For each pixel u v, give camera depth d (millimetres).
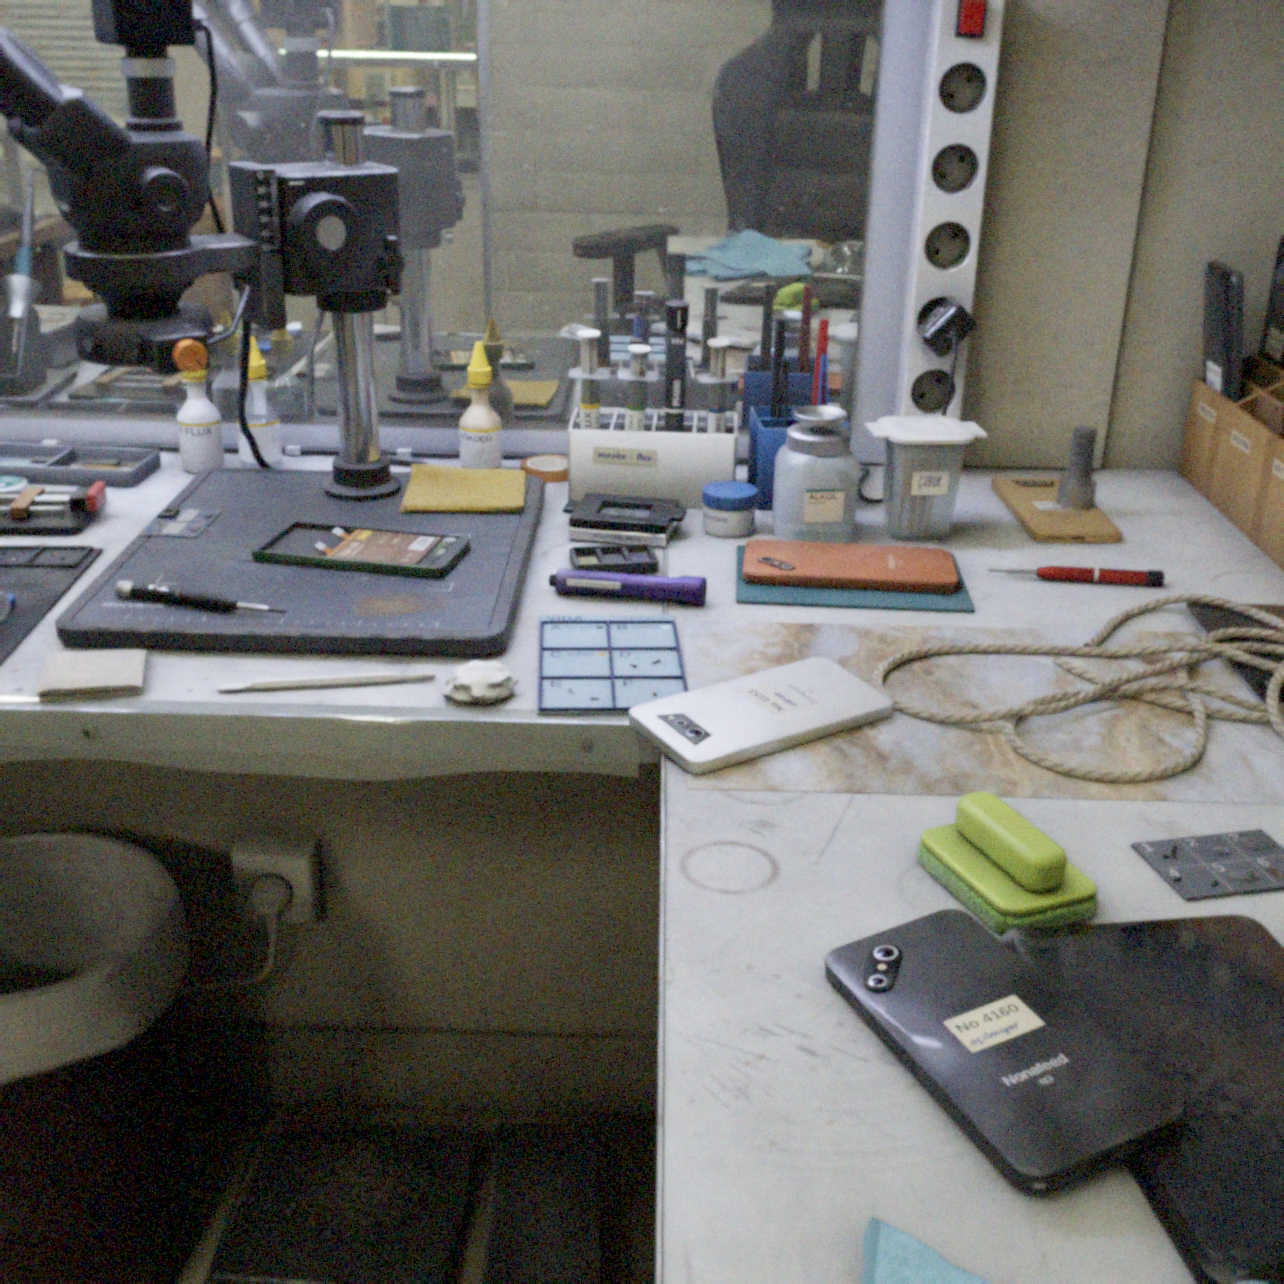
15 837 1414
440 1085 1665
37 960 1462
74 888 1438
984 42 1191
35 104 955
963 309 1229
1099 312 1313
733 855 749
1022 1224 528
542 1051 1644
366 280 1130
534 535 1180
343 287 1122
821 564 1097
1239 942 670
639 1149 1625
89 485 1268
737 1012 634
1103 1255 515
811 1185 543
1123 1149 544
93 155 983
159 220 999
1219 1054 599
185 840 1555
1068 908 693
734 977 656
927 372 1313
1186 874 737
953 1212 532
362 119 1106
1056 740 871
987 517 1242
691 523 1214
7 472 1269
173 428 1368
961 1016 611
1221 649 958
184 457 1304
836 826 777
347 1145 1562
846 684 910
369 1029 1644
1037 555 1160
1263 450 1178
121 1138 1309
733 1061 605
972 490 1309
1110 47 1227
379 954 1608
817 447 1142
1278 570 1140
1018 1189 543
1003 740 869
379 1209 1480
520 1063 1651
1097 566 1140
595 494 1214
